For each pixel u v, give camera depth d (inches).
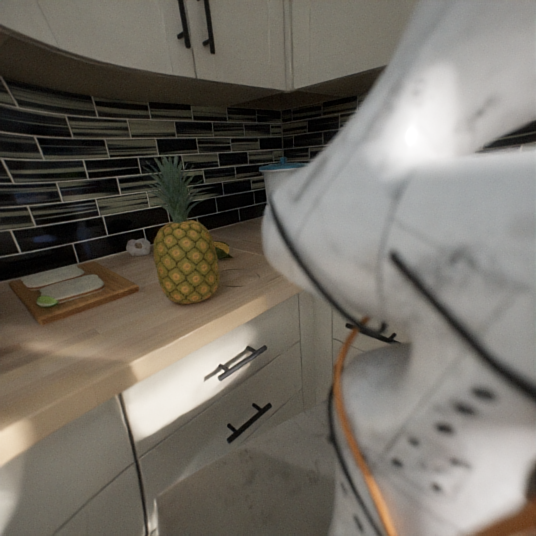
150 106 39.58
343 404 9.03
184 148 43.95
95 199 37.04
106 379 17.12
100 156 36.54
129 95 35.36
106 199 37.86
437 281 5.66
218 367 24.68
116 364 17.97
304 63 36.58
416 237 5.88
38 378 17.45
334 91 41.52
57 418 15.83
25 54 24.72
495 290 5.02
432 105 7.14
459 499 7.49
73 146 34.53
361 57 32.04
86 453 18.42
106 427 18.89
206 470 16.36
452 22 6.57
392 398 7.53
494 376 5.48
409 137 7.21
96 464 18.99
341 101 47.76
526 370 5.18
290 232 8.32
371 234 6.54
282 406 32.48
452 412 6.27
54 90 32.92
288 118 55.41
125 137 38.12
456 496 7.47
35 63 26.15
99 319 23.36
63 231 35.28
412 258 5.93
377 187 6.79
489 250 5.05
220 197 49.94
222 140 48.27
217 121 47.07
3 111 30.96
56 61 25.03
